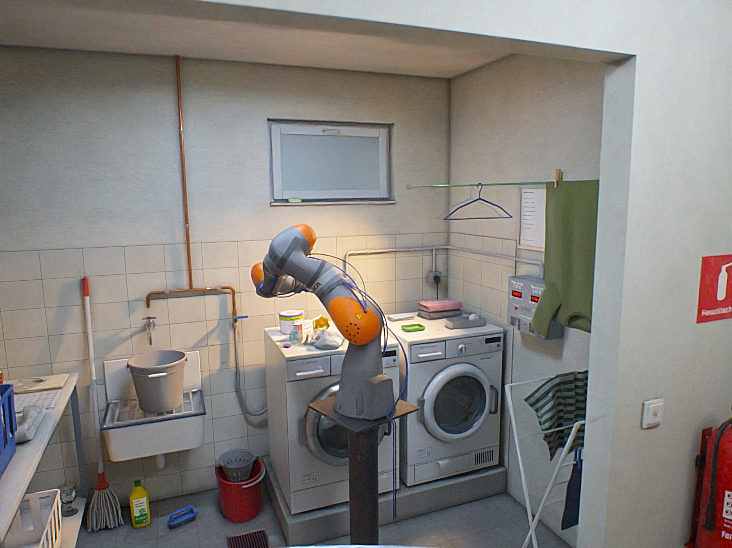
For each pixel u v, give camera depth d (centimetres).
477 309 315.5
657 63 129.0
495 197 291.6
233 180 286.6
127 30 222.2
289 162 302.8
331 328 290.6
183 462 297.3
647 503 151.7
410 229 331.8
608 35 122.0
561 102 238.4
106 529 268.0
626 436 143.9
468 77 308.3
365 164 320.6
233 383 301.9
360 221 318.2
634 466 147.0
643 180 132.7
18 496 153.9
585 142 226.6
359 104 307.6
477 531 264.4
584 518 153.4
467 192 318.2
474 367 278.7
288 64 286.5
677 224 139.7
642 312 139.3
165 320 282.8
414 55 271.0
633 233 133.9
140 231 272.3
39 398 228.8
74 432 263.7
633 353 140.2
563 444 204.0
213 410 299.7
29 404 210.3
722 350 154.8
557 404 200.5
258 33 230.5
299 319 279.1
